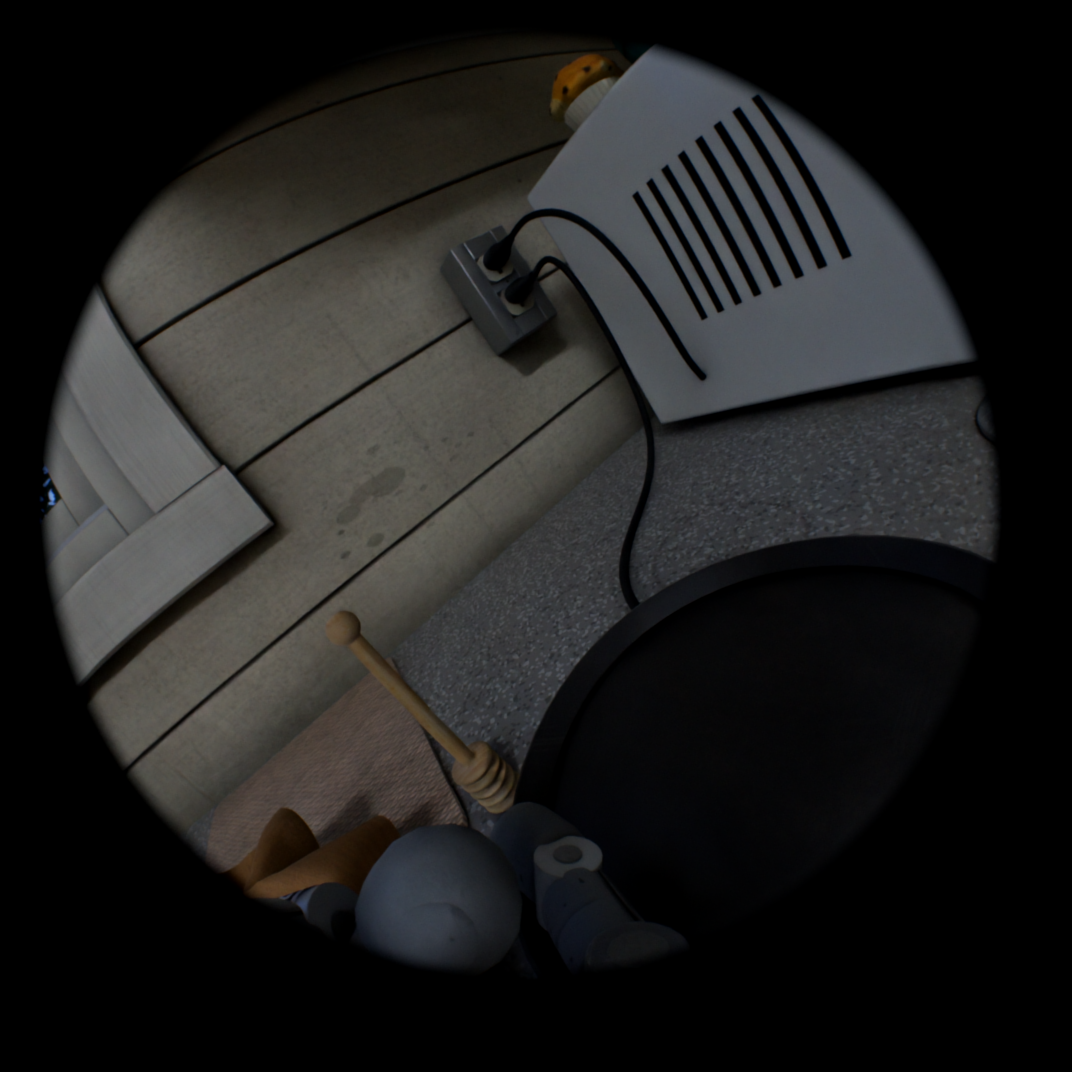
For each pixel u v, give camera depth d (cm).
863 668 11.4
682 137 23.5
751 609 16.1
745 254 25.9
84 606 27.9
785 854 8.6
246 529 33.6
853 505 19.2
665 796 11.9
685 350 32.6
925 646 10.5
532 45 47.1
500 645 28.3
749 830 9.7
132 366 29.7
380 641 40.2
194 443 32.0
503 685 24.4
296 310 36.8
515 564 38.5
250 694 35.1
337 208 37.9
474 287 39.9
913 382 23.8
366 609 39.6
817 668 12.4
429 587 42.2
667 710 14.6
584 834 12.3
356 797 22.1
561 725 16.7
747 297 27.8
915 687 9.8
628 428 53.0
